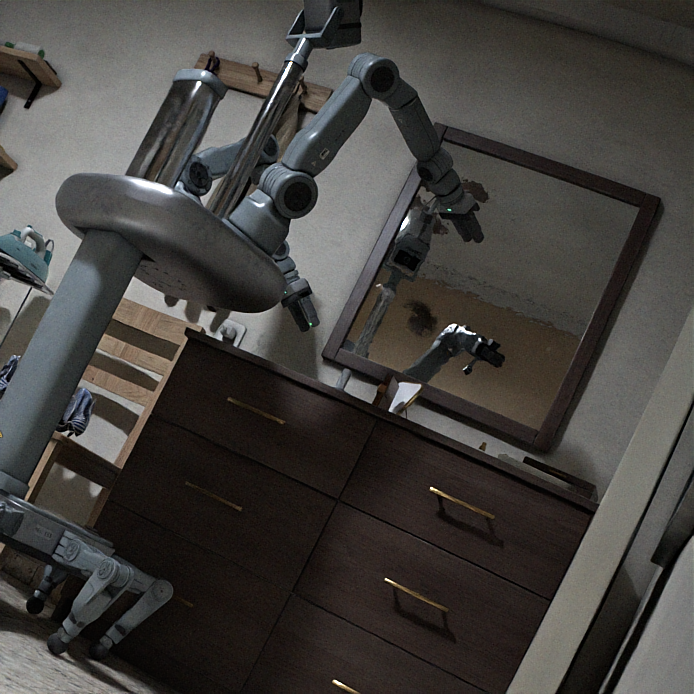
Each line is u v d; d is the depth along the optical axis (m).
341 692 2.582
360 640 2.584
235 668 2.692
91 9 3.738
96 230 2.400
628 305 2.879
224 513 2.767
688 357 1.626
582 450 2.874
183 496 2.818
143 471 2.872
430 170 2.439
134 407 3.416
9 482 2.371
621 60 2.980
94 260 2.367
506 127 3.090
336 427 2.689
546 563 2.444
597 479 2.847
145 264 2.473
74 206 2.376
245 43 3.474
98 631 2.884
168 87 3.559
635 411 2.832
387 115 3.242
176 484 2.830
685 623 0.814
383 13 3.300
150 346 3.428
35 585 3.437
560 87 3.042
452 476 2.560
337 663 2.597
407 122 2.363
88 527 2.550
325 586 2.638
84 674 2.301
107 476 3.209
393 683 2.538
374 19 3.309
